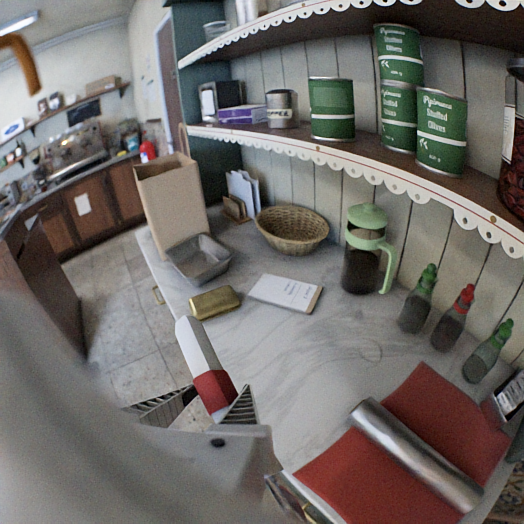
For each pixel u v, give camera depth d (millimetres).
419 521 146
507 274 295
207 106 717
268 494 794
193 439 90
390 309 506
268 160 820
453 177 245
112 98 2395
